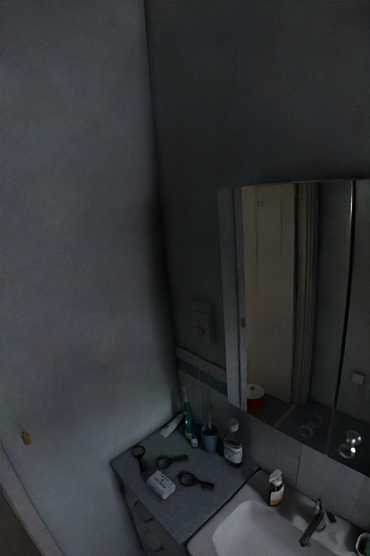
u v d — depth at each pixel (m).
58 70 0.706
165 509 0.833
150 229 1.023
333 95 0.516
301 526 0.729
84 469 0.967
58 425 0.878
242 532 0.823
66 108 0.748
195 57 0.744
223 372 0.990
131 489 0.913
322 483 0.763
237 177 0.755
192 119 0.818
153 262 1.055
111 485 1.064
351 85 0.484
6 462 0.749
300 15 0.503
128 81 0.861
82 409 0.935
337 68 0.491
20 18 0.600
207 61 0.718
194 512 0.817
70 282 0.849
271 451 0.901
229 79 0.686
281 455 0.869
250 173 0.721
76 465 0.941
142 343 1.075
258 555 0.753
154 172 0.995
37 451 0.834
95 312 0.923
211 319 0.959
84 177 0.826
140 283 1.029
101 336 0.950
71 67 0.729
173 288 1.107
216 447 1.058
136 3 0.812
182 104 0.832
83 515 0.984
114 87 0.833
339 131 0.530
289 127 0.608
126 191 0.932
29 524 0.812
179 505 0.845
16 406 0.776
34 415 0.818
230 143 0.741
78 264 0.859
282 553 0.748
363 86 0.468
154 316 1.096
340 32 0.461
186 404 1.098
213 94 0.737
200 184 0.864
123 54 0.828
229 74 0.681
